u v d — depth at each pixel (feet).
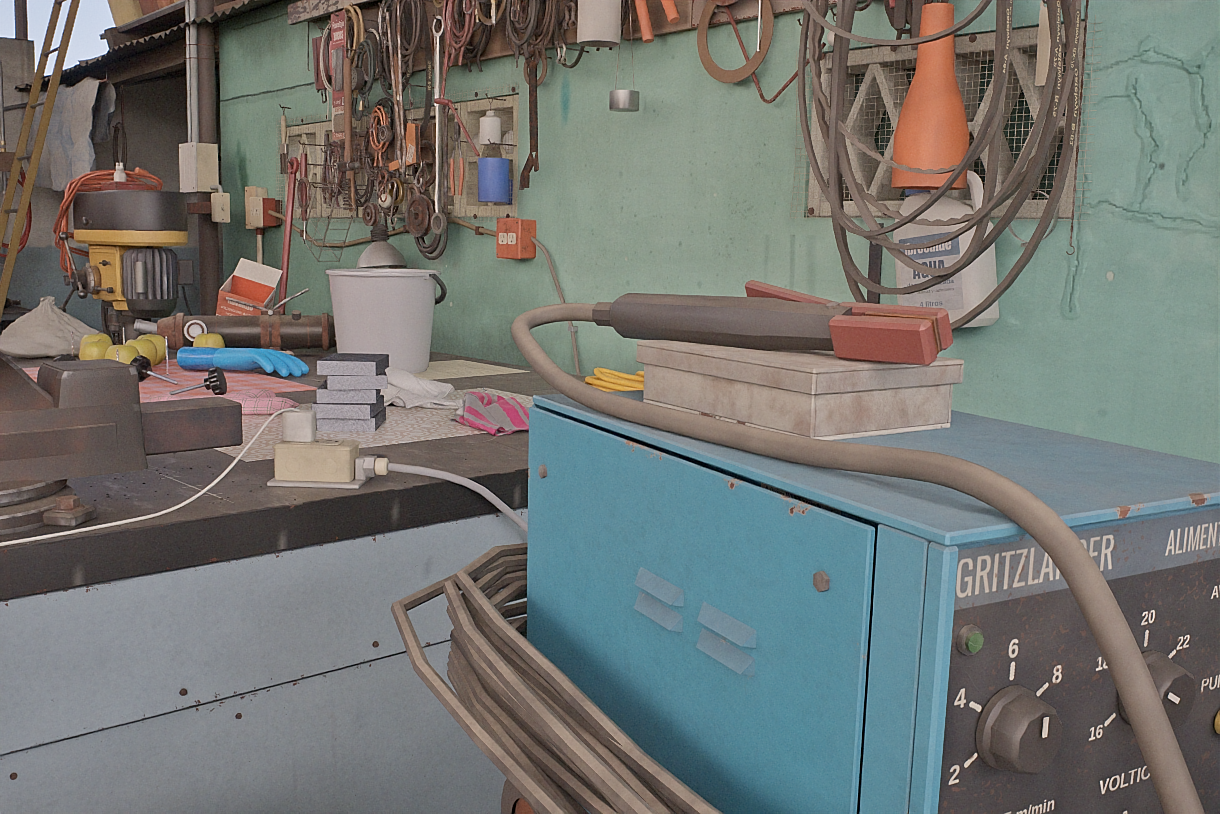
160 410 4.480
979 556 1.520
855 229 5.823
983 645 1.549
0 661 3.786
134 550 4.043
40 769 3.940
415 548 4.895
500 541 5.210
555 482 2.496
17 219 17.330
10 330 9.054
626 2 7.911
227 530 4.278
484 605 2.460
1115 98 5.634
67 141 17.953
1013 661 1.584
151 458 5.284
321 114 11.977
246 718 4.469
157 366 8.837
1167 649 1.758
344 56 10.456
